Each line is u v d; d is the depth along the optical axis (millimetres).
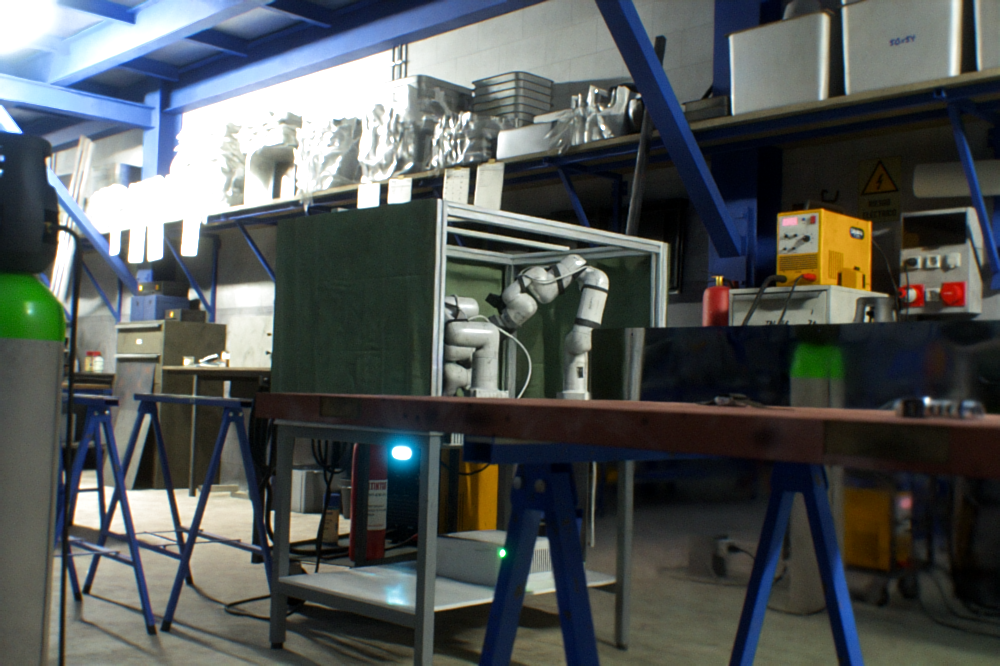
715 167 5427
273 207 7607
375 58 7828
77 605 4196
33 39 8671
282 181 8025
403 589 3449
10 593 2190
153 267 9661
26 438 2217
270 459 4045
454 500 4495
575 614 1184
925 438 777
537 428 1089
